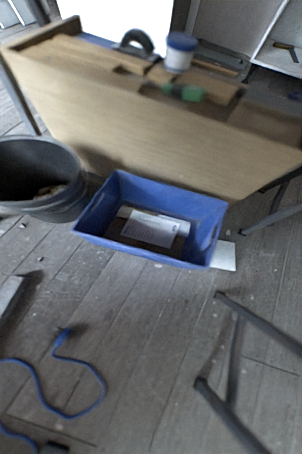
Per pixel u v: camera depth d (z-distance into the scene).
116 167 0.622
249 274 0.666
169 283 0.613
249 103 0.374
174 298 0.595
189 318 0.576
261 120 0.363
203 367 0.528
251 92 0.383
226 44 1.305
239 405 0.503
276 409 0.510
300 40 1.142
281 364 0.557
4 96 0.871
